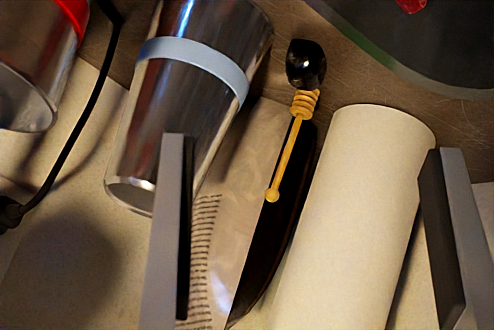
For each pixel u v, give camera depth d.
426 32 0.656
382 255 0.731
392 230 0.740
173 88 0.661
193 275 0.779
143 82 0.673
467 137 0.775
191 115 0.659
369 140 0.758
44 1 0.474
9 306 0.816
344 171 0.754
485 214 0.828
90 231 0.873
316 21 0.687
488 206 0.830
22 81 0.543
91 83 0.884
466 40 0.650
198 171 0.665
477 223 0.149
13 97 0.541
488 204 0.831
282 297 0.734
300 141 0.829
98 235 0.879
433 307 0.822
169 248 0.141
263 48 0.710
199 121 0.662
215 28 0.674
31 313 0.829
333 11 0.668
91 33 0.821
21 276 0.825
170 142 0.155
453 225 0.150
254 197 0.793
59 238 0.852
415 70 0.705
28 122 0.530
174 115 0.656
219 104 0.673
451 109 0.741
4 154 0.822
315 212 0.752
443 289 0.147
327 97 0.788
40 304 0.835
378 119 0.765
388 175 0.748
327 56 0.727
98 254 0.877
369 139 0.759
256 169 0.802
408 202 0.756
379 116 0.765
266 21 0.702
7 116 0.537
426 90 0.727
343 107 0.792
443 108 0.744
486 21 0.623
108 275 0.883
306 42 0.712
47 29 0.474
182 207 0.148
